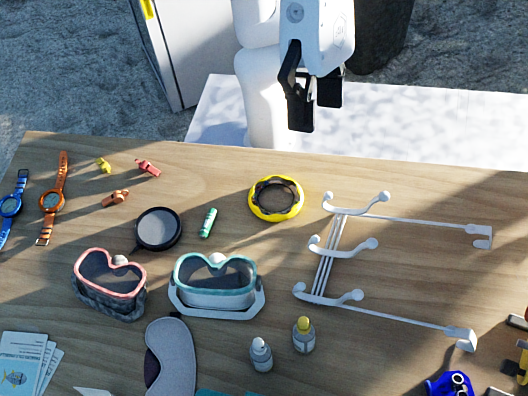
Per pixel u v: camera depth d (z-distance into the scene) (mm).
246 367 948
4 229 1309
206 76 2170
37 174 1374
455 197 977
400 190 1023
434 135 1237
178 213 1169
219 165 1200
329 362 904
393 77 2032
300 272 1006
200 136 1475
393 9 1842
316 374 901
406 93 1324
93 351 1064
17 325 1155
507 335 828
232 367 956
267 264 1037
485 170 984
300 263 1016
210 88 1557
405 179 1031
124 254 1160
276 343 952
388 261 959
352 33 613
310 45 567
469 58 1959
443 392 819
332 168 1099
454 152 1198
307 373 907
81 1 2997
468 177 988
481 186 971
